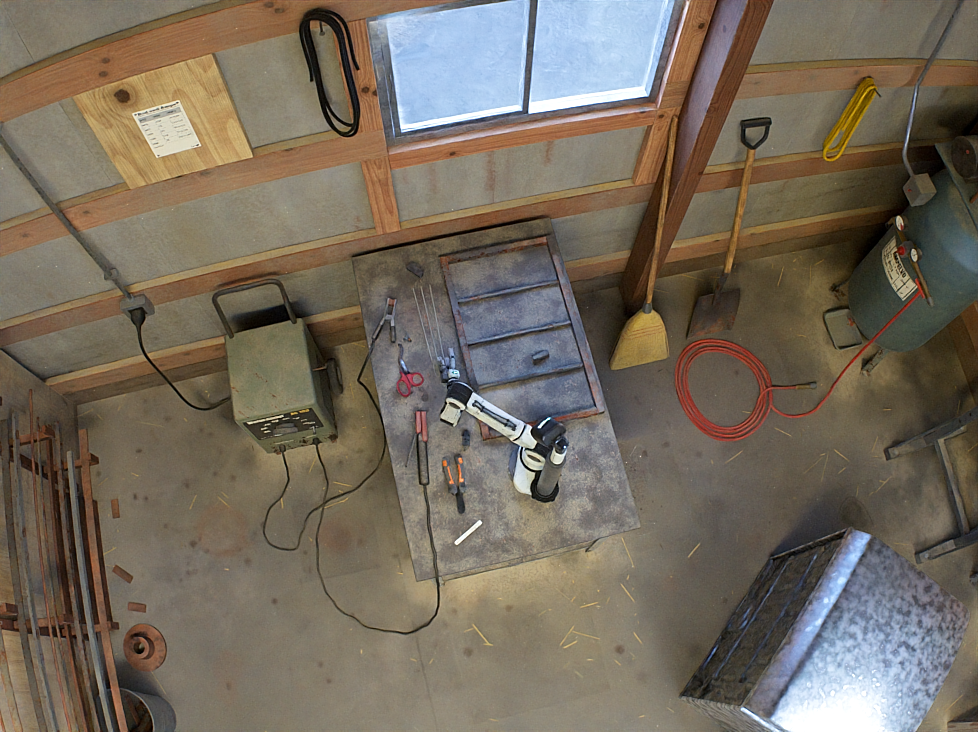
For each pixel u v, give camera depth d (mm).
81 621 2979
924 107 2825
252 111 2114
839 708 2223
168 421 3544
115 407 3563
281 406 2931
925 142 3074
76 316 2802
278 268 2892
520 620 3262
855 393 3627
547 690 3158
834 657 2285
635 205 3165
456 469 2623
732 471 3492
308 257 2874
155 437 3516
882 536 3381
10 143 1885
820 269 3860
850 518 3413
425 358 2757
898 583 2365
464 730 3096
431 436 2661
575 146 2674
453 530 2552
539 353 2742
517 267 2883
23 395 2994
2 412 2769
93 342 3112
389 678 3168
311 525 3391
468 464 2629
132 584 3274
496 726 3103
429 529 2542
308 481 3459
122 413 3553
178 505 3408
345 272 3131
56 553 2870
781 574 2990
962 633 2291
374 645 3216
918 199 2699
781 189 3296
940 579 3299
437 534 2547
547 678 3176
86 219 2277
